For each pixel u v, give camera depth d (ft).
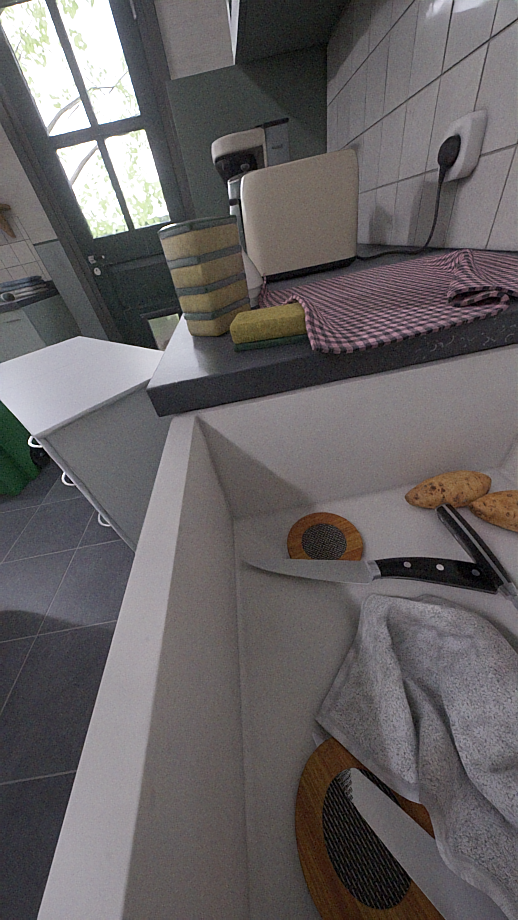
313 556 1.161
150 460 3.126
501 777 0.580
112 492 2.926
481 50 1.523
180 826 0.389
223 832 0.532
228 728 0.683
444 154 1.698
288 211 1.927
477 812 0.612
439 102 1.847
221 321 1.264
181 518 0.641
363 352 0.942
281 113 3.450
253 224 1.986
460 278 1.076
